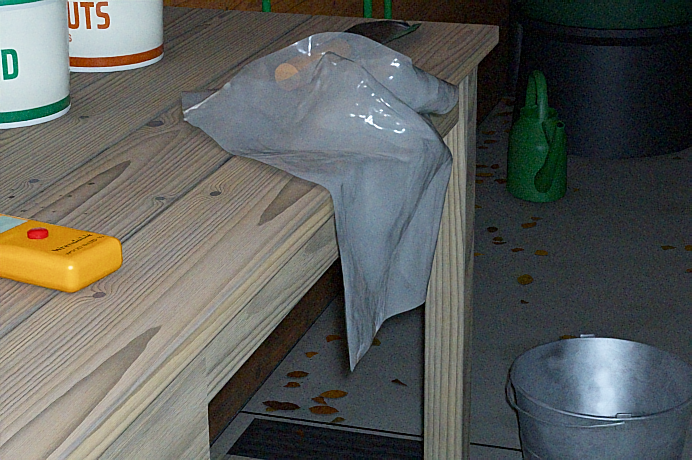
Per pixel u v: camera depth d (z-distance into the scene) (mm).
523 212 3772
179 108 1495
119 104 1511
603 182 3981
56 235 1091
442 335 1900
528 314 3184
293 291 1281
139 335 991
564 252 3515
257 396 2841
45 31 1424
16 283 1076
